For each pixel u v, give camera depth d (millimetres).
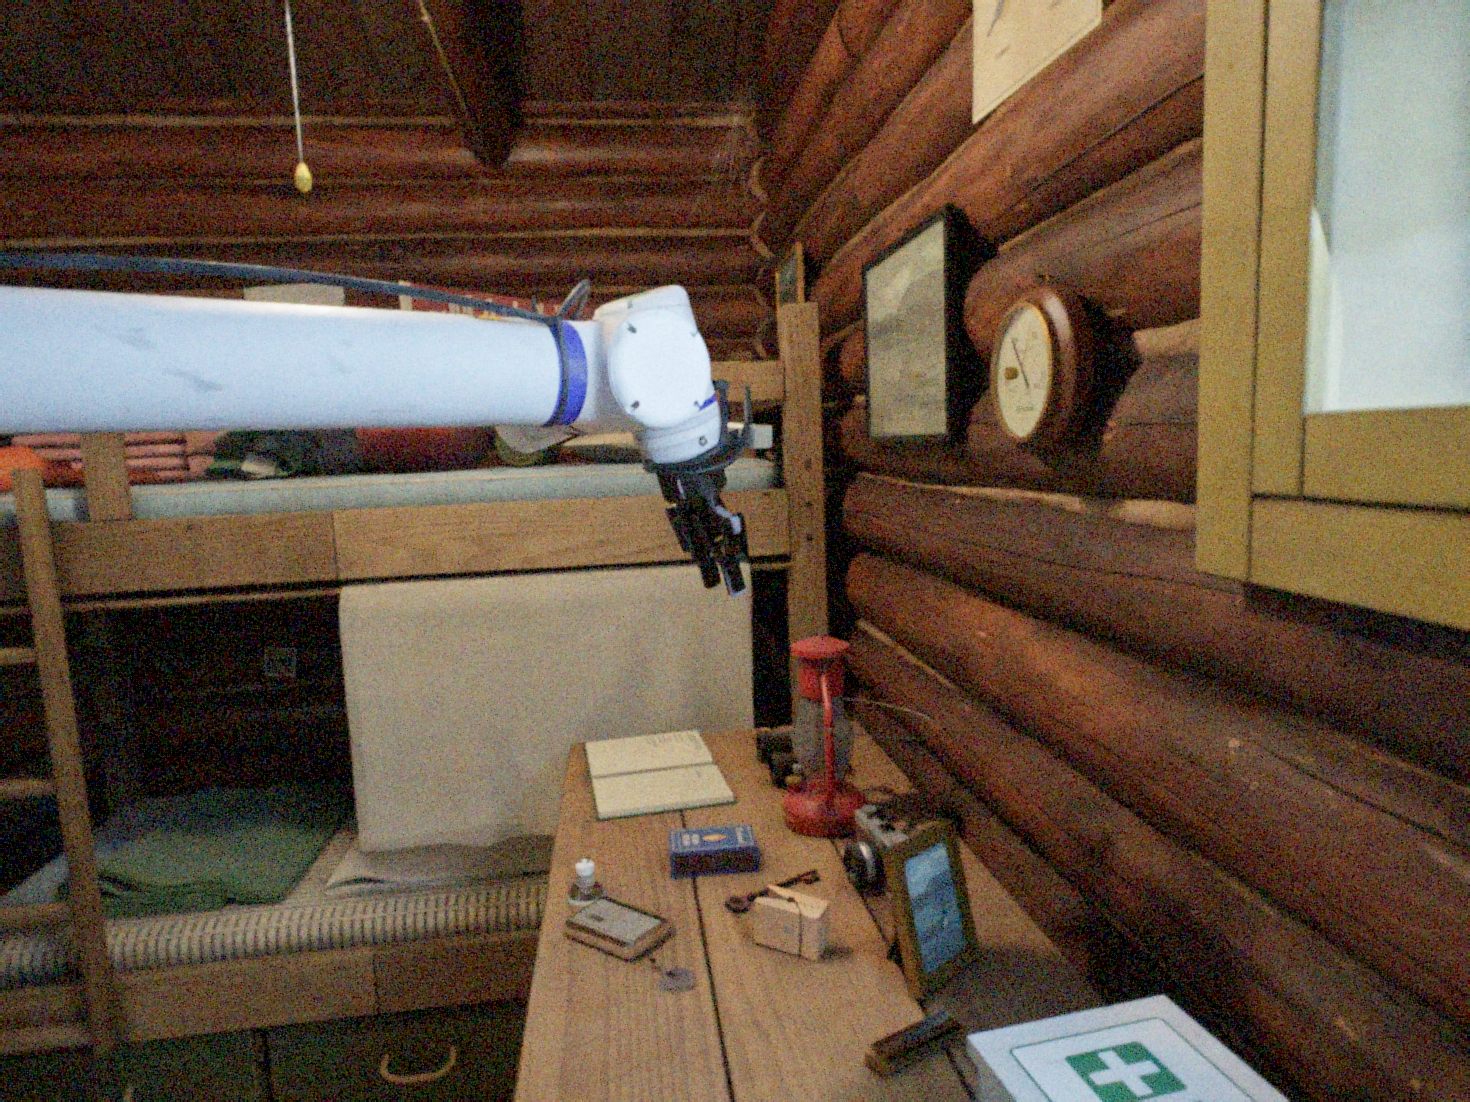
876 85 1571
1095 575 912
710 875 1193
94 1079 1846
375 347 612
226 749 2821
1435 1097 567
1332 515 566
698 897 1141
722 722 2991
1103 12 915
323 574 1776
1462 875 535
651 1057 841
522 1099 794
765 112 2591
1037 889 1132
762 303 2830
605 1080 813
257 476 1833
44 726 2704
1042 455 957
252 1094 1892
